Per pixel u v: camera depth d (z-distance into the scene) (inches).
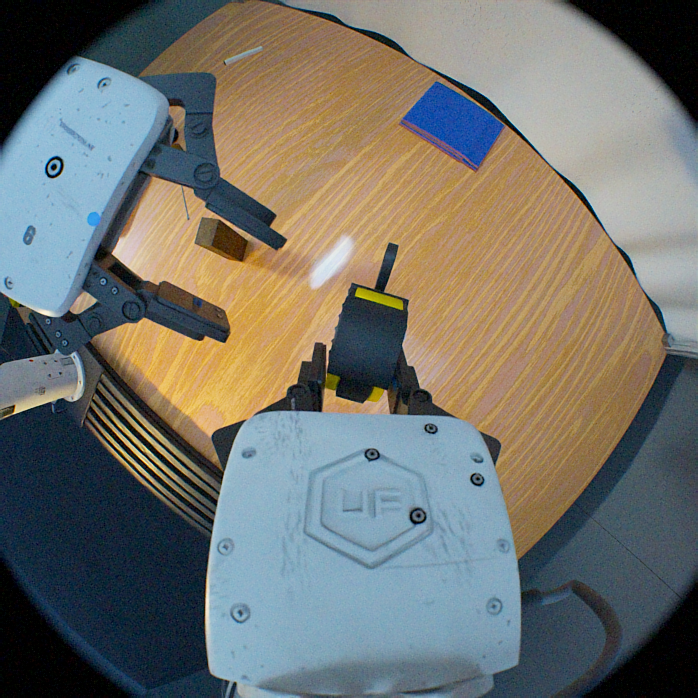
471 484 3.56
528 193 19.21
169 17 26.02
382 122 18.28
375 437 4.14
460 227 19.47
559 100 12.84
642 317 20.76
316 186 18.84
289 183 18.74
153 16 25.56
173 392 20.28
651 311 20.73
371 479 3.59
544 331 20.58
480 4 9.03
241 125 17.90
